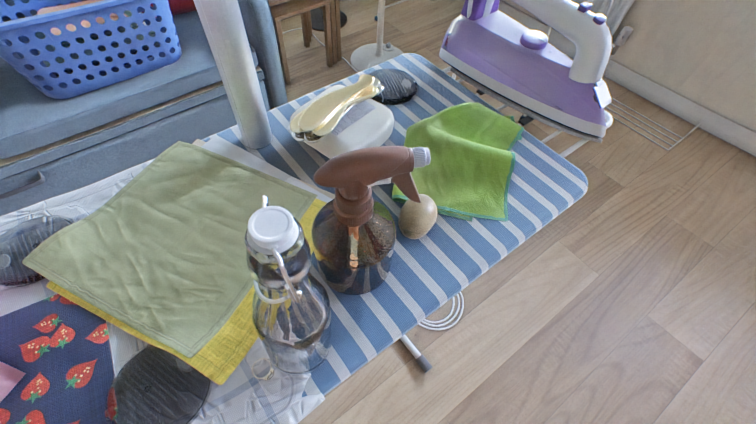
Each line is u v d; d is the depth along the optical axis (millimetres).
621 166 1718
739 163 1741
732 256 1461
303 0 1783
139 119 1362
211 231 422
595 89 498
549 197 467
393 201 457
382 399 1145
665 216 1562
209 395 331
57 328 360
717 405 1163
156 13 1206
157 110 1386
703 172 1706
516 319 1297
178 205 441
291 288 202
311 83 2011
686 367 1222
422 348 1235
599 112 517
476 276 410
